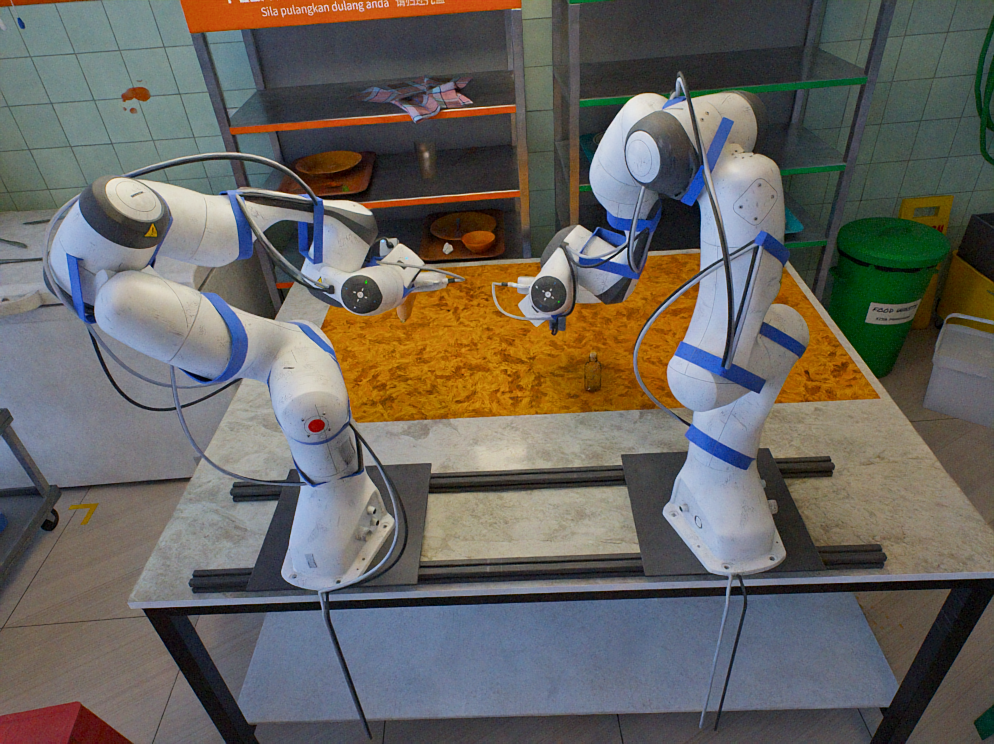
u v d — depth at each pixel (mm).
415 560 1176
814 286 2422
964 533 1194
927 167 2660
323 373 991
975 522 1212
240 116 2085
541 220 2717
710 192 849
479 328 1843
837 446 1388
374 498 1206
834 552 1148
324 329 1891
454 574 1159
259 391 1673
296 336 1047
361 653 1657
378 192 2210
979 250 2692
